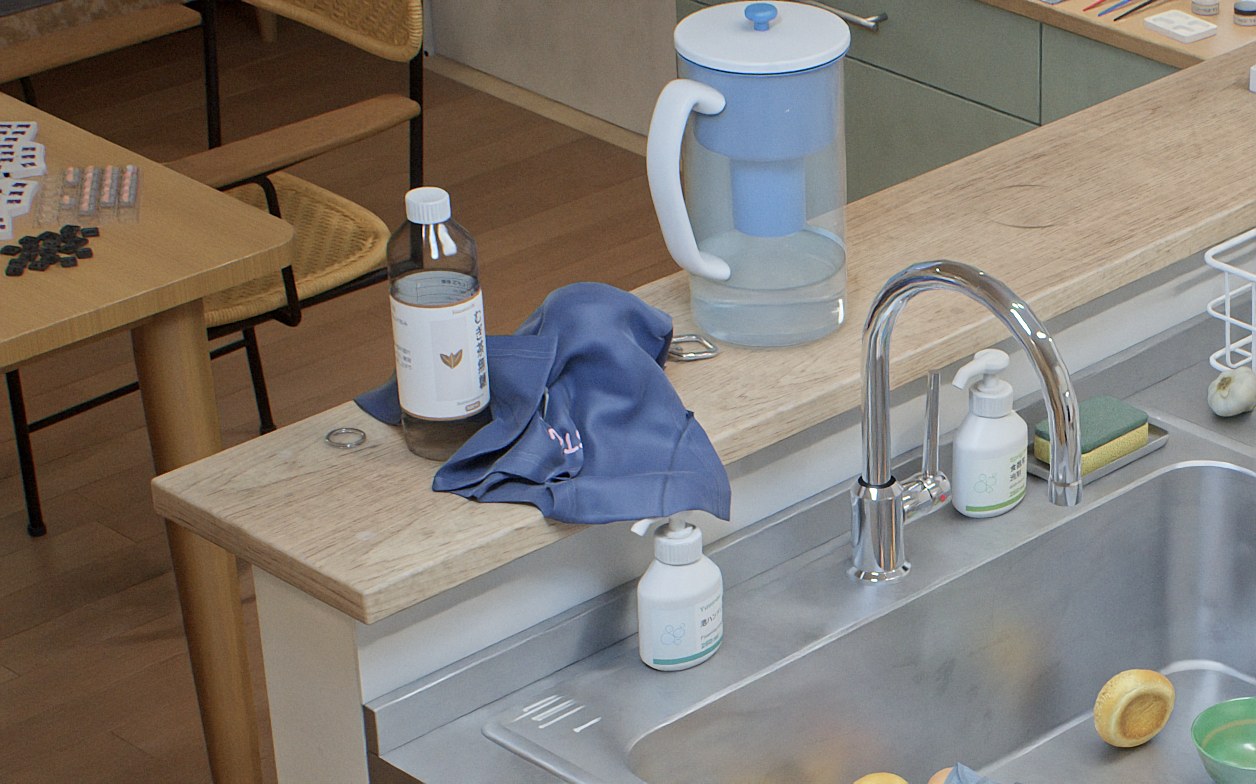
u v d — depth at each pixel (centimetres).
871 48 445.8
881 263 304.3
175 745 423.6
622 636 278.4
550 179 570.9
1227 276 311.8
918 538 293.4
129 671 438.0
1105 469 302.7
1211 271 321.8
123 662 439.8
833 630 280.2
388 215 557.3
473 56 607.8
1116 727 298.7
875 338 276.5
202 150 577.4
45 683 435.2
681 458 272.9
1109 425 304.1
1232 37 413.2
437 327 264.4
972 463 293.2
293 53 614.5
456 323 264.8
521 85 602.0
